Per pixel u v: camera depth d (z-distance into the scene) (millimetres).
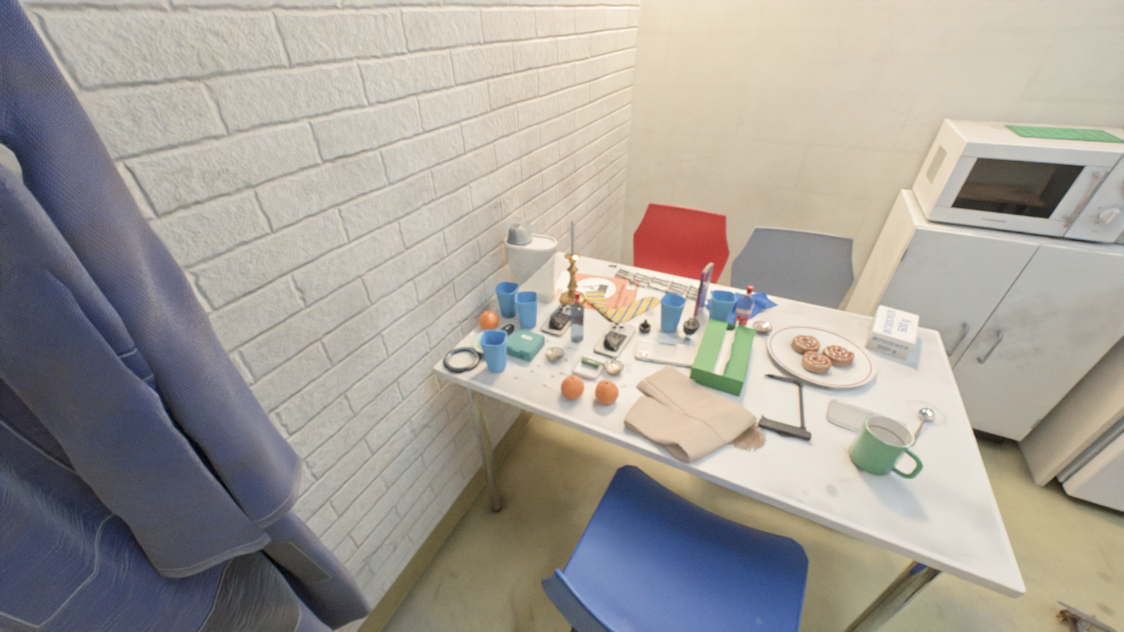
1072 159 1226
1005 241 1354
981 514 763
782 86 1753
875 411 962
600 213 2050
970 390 1636
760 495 812
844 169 1805
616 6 1633
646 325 1212
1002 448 1721
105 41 483
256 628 693
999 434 1673
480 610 1304
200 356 483
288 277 745
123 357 418
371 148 828
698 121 1965
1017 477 1615
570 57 1420
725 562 969
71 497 482
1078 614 1202
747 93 1821
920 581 808
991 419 1657
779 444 897
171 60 537
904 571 840
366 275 895
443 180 1029
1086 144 1237
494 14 1041
